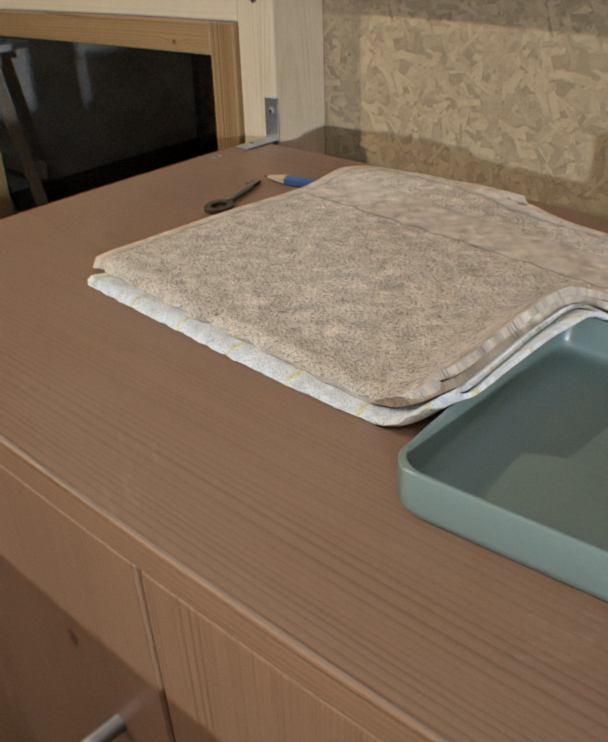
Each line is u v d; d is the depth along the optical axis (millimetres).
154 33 788
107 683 381
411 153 735
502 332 333
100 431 338
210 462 317
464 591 254
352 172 587
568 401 342
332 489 301
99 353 397
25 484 342
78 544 327
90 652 378
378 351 366
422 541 275
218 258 467
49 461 320
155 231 544
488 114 666
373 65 723
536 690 220
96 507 296
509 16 617
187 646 295
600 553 237
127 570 303
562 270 442
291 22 708
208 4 732
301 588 258
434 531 279
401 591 255
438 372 308
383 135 748
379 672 228
